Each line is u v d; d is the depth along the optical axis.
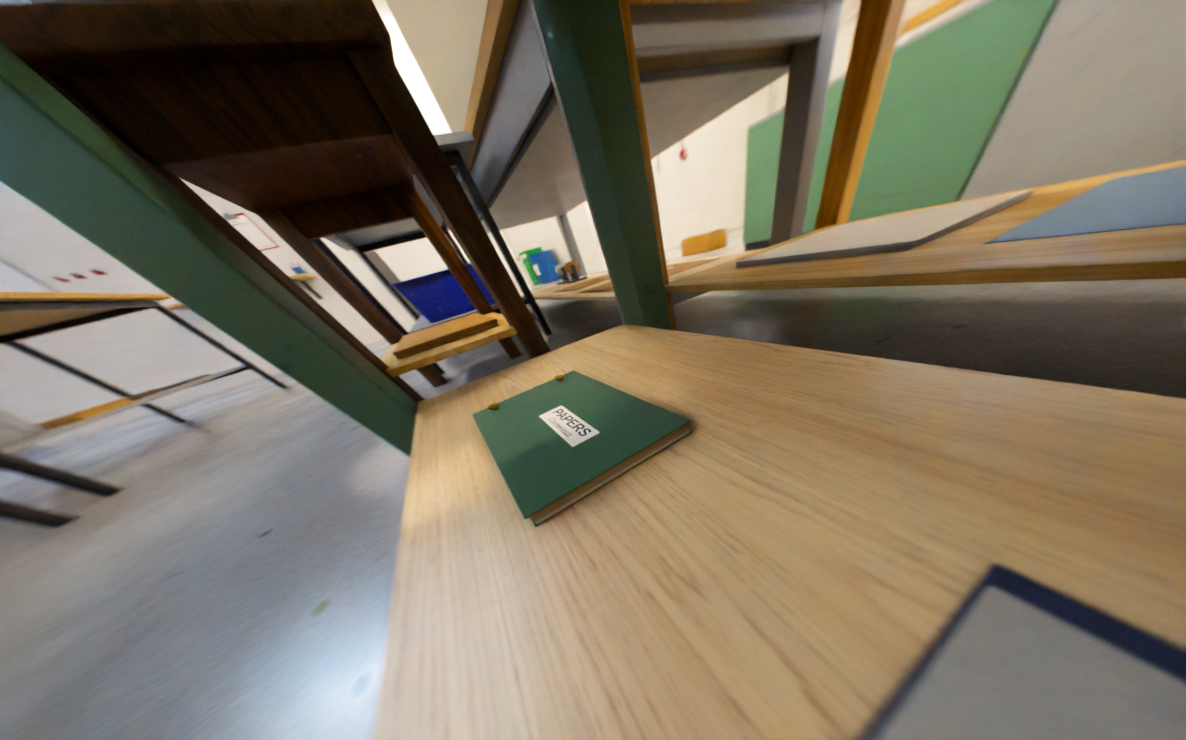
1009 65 0.950
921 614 0.106
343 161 0.540
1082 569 0.105
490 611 0.147
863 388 0.224
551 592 0.147
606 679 0.112
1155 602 0.094
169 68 0.286
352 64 0.330
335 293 2.757
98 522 0.724
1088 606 0.096
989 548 0.117
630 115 0.354
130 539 0.600
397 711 0.120
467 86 3.339
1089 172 0.955
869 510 0.143
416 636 0.145
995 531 0.122
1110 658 0.086
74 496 0.979
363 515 0.466
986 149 1.076
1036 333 0.434
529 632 0.134
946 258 0.329
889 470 0.159
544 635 0.131
